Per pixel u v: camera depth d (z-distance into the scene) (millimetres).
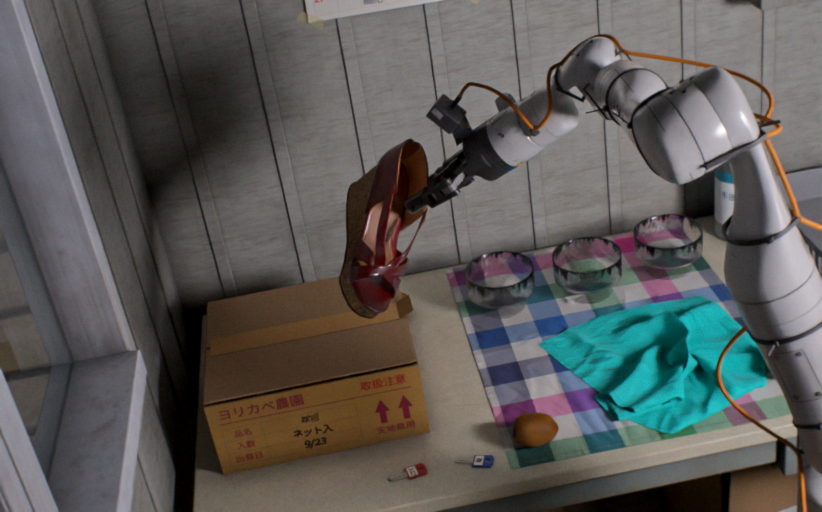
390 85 1937
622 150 2066
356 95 1933
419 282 2074
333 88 1924
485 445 1653
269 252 2061
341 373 1624
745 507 1881
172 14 1822
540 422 1611
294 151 1971
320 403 1639
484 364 1824
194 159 1946
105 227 1567
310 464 1670
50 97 1335
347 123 1960
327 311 1774
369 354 1656
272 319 1776
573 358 1803
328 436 1671
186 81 1880
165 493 1623
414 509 1573
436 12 1882
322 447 1679
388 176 1551
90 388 1430
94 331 1473
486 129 1477
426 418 1681
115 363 1472
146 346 1691
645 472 1631
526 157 1474
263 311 1801
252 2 1828
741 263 1149
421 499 1573
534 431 1606
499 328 1907
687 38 1972
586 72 1374
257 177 1984
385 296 1543
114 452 1309
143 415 1577
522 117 1430
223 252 2042
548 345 1843
